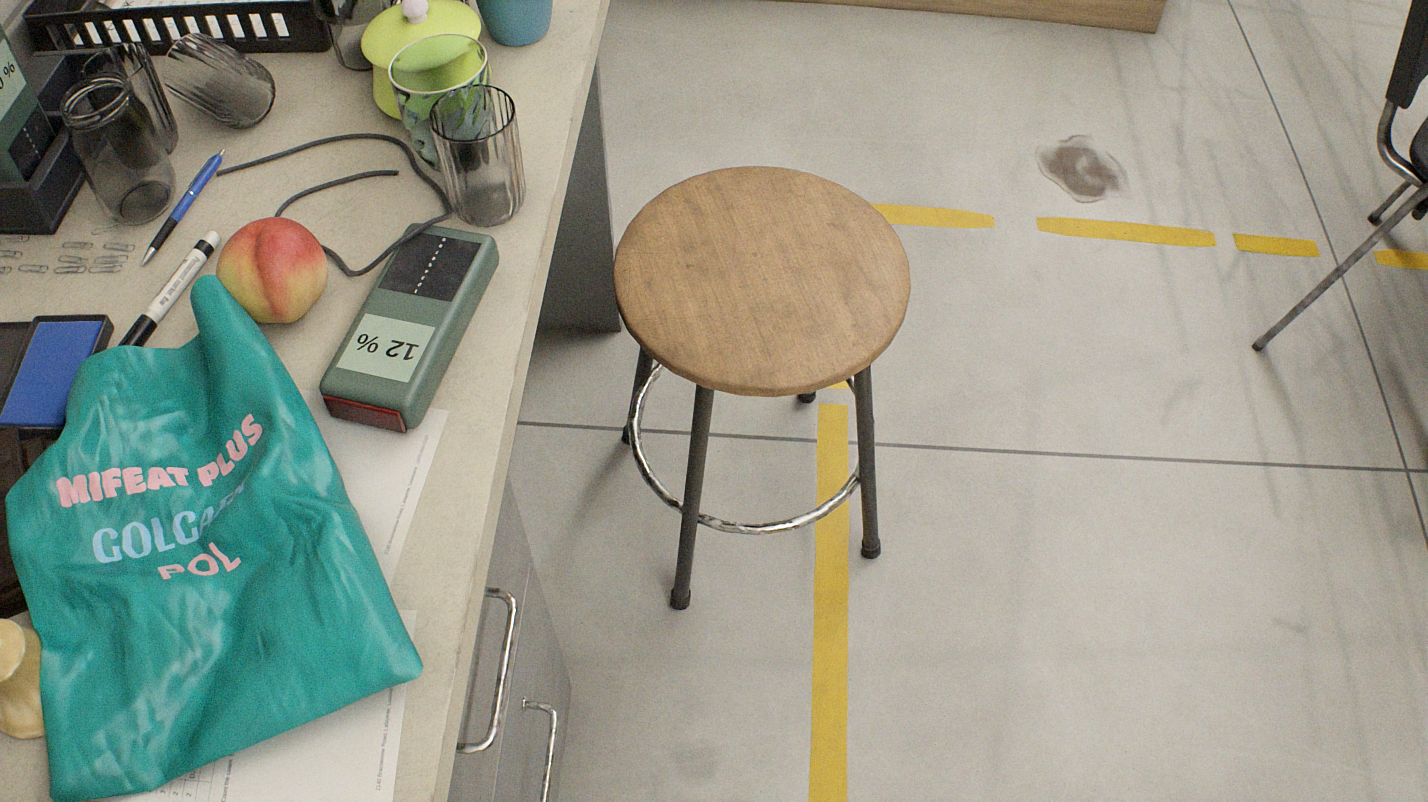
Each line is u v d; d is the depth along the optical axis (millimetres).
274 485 667
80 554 653
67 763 570
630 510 1575
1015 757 1361
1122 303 1821
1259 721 1382
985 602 1494
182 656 625
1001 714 1397
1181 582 1510
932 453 1638
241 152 915
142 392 727
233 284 749
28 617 650
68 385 746
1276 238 1926
